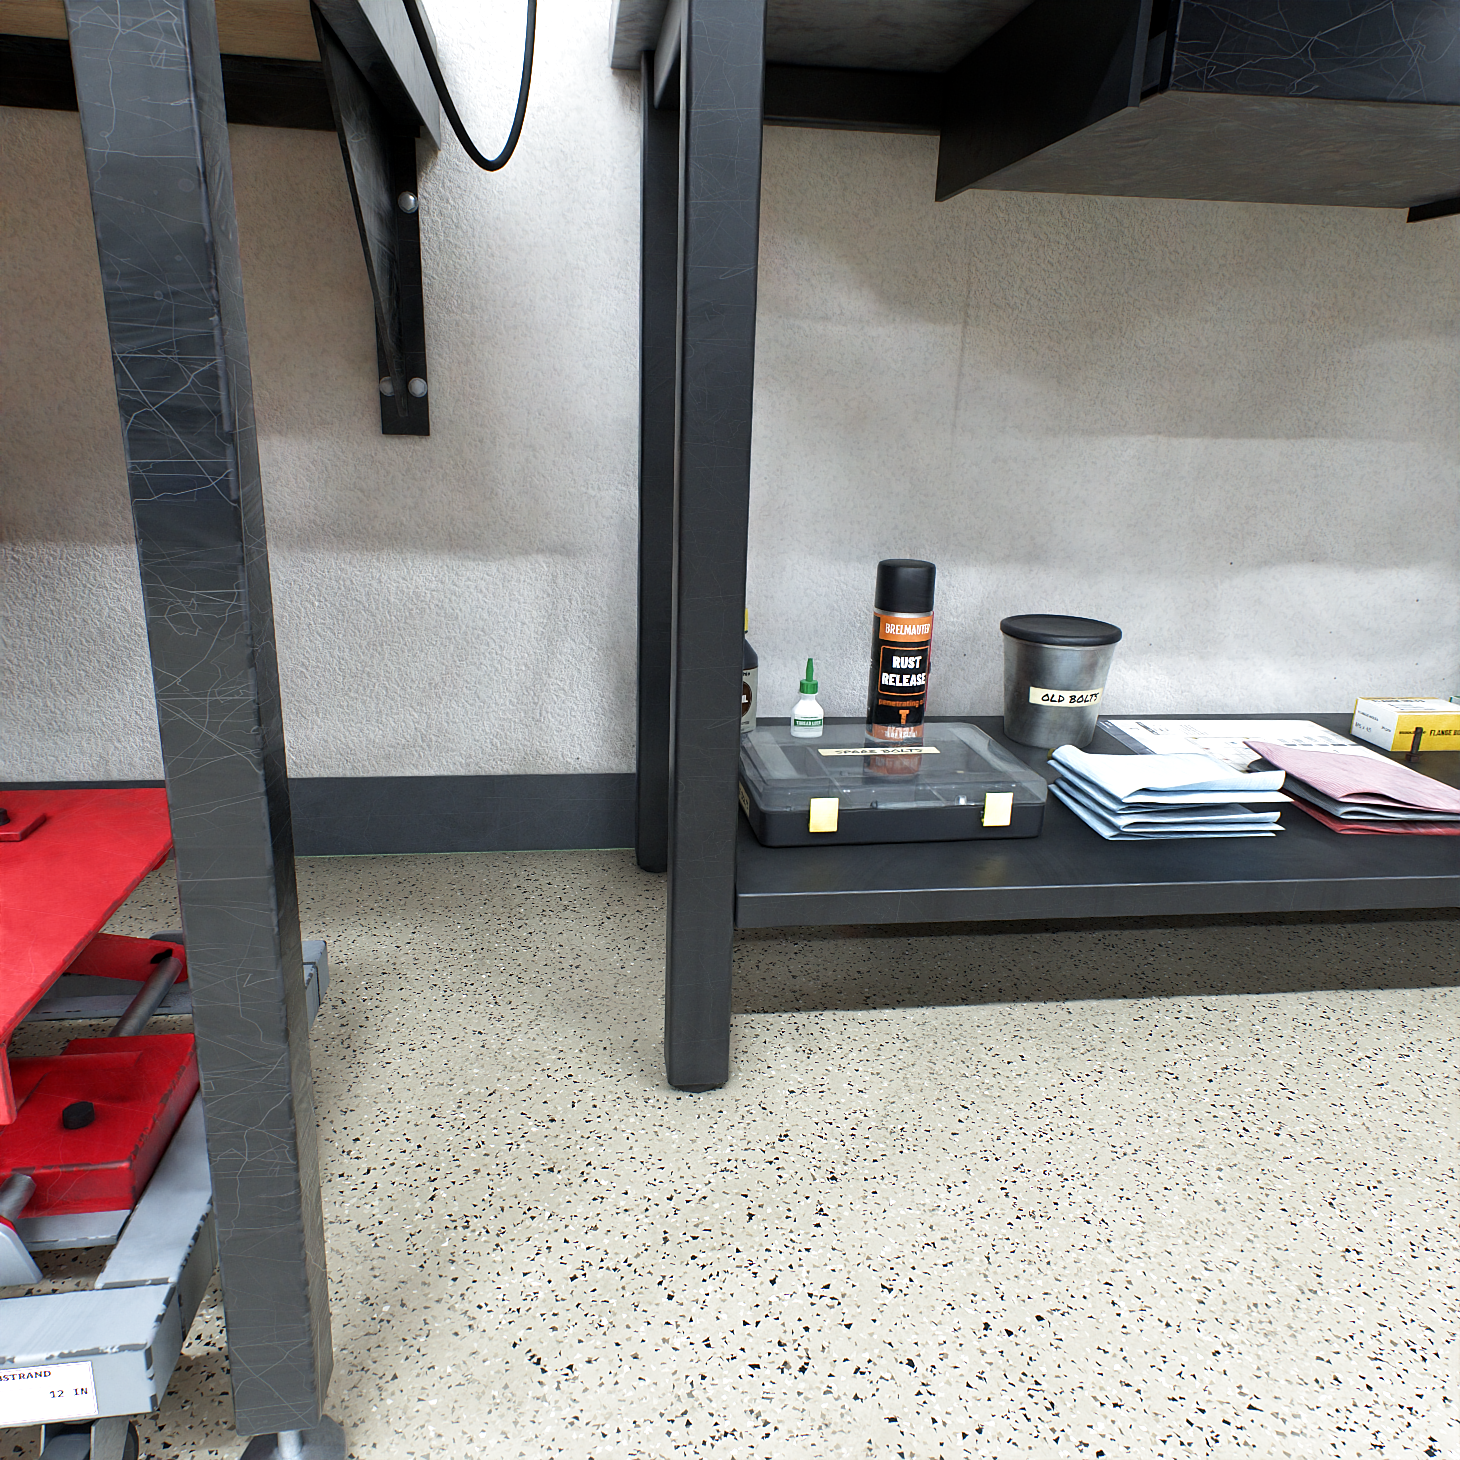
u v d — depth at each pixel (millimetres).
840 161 1224
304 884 1293
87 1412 536
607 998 1074
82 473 1214
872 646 1263
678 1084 925
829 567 1352
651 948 1171
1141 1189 842
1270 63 748
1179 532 1399
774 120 1140
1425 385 1386
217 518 447
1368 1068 1007
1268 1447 643
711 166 729
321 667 1306
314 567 1273
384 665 1315
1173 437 1363
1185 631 1439
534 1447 626
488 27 1145
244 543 454
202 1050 512
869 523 1343
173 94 405
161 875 1305
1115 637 1233
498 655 1330
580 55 1163
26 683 1269
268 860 491
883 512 1342
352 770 1347
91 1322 543
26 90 1101
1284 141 922
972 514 1357
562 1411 647
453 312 1216
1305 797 1094
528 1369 673
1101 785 1033
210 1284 729
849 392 1296
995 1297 738
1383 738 1314
